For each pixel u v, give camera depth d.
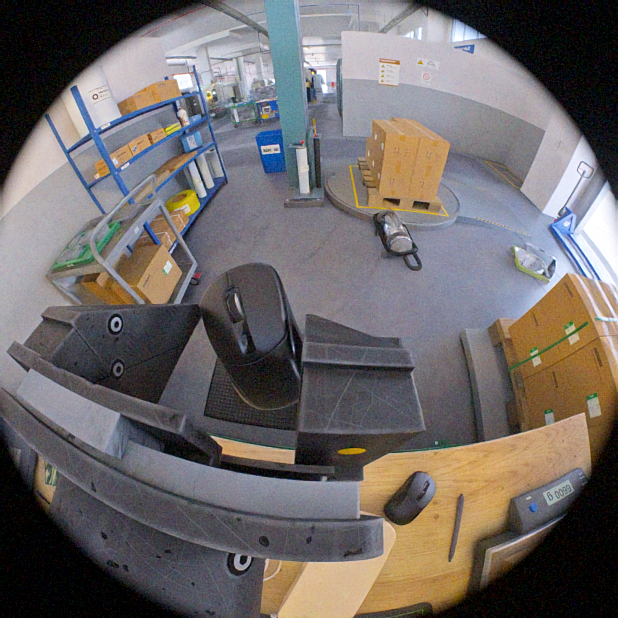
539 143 2.183
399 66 2.430
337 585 0.170
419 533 0.234
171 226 1.265
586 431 0.229
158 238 1.761
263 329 0.120
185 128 1.674
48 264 0.914
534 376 0.773
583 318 0.489
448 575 0.167
